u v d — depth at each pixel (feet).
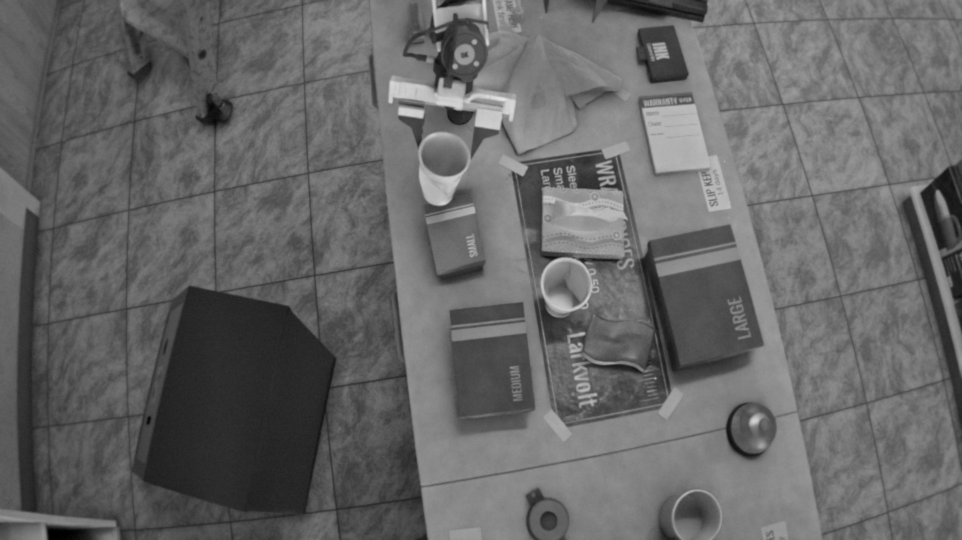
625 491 3.499
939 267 6.693
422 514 6.344
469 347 3.523
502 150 4.057
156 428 4.889
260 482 5.021
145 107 7.640
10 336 6.363
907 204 7.165
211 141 7.486
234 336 5.100
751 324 3.535
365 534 6.286
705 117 4.128
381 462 6.483
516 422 3.605
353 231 7.158
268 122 7.545
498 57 4.176
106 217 7.229
